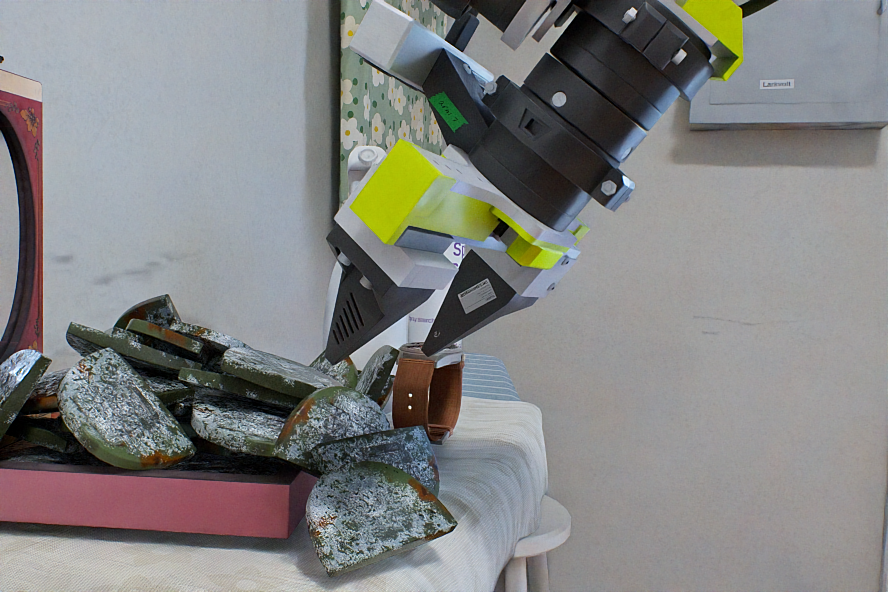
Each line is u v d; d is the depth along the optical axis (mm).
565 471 1516
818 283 1366
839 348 1362
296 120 1116
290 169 1107
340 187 1156
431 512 388
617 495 1489
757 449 1410
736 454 1421
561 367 1507
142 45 806
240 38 973
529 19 325
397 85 1278
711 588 1447
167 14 840
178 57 861
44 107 691
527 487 560
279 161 1078
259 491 382
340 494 371
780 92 1283
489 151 349
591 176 337
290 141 1103
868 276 1342
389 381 607
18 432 449
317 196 1189
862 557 1369
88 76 738
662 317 1446
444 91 374
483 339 1550
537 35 342
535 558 1402
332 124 1224
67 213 722
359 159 614
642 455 1471
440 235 323
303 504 410
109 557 375
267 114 1042
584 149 330
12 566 362
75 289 737
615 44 323
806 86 1271
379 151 617
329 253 1238
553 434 1519
